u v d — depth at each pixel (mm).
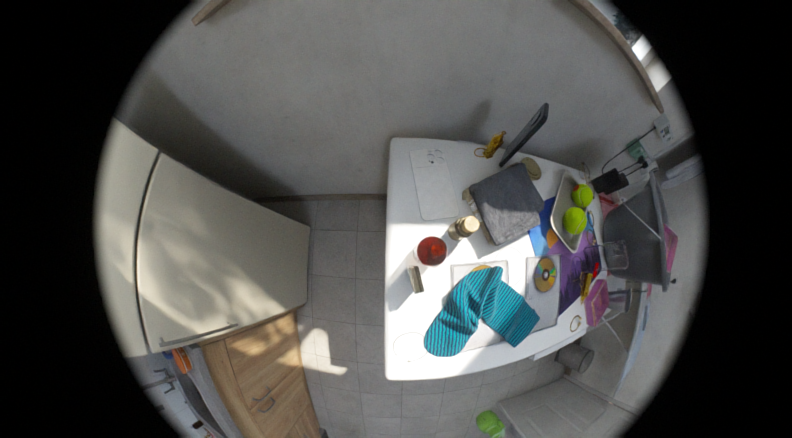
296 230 929
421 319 272
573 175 347
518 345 254
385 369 252
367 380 921
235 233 459
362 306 1054
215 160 517
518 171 293
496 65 248
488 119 440
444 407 851
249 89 258
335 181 926
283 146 561
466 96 367
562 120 340
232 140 435
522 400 741
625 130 199
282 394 510
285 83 287
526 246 301
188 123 231
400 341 262
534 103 324
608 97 152
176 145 277
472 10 126
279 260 749
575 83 191
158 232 131
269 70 229
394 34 205
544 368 889
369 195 1120
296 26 141
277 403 432
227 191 408
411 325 269
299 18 125
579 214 250
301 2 88
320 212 1187
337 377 916
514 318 254
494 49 207
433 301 279
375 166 778
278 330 698
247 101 295
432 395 889
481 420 715
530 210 282
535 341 254
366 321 1032
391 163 335
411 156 334
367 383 914
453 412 831
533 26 110
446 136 552
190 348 151
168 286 143
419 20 170
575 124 328
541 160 350
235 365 322
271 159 636
